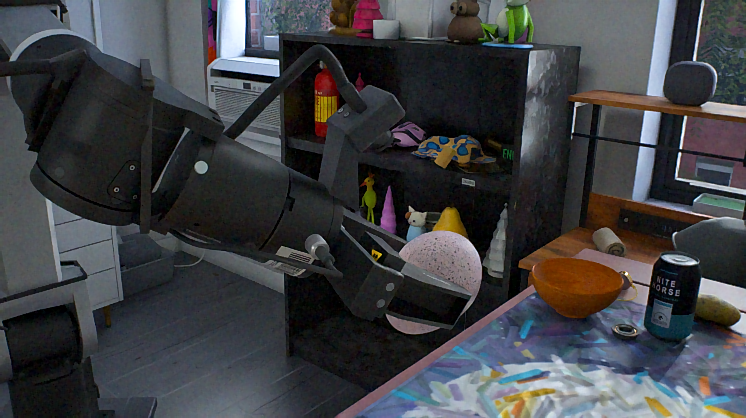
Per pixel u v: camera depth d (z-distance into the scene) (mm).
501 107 1788
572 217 1797
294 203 357
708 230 1144
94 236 2213
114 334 2330
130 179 317
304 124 2033
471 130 1866
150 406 714
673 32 1659
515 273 1597
